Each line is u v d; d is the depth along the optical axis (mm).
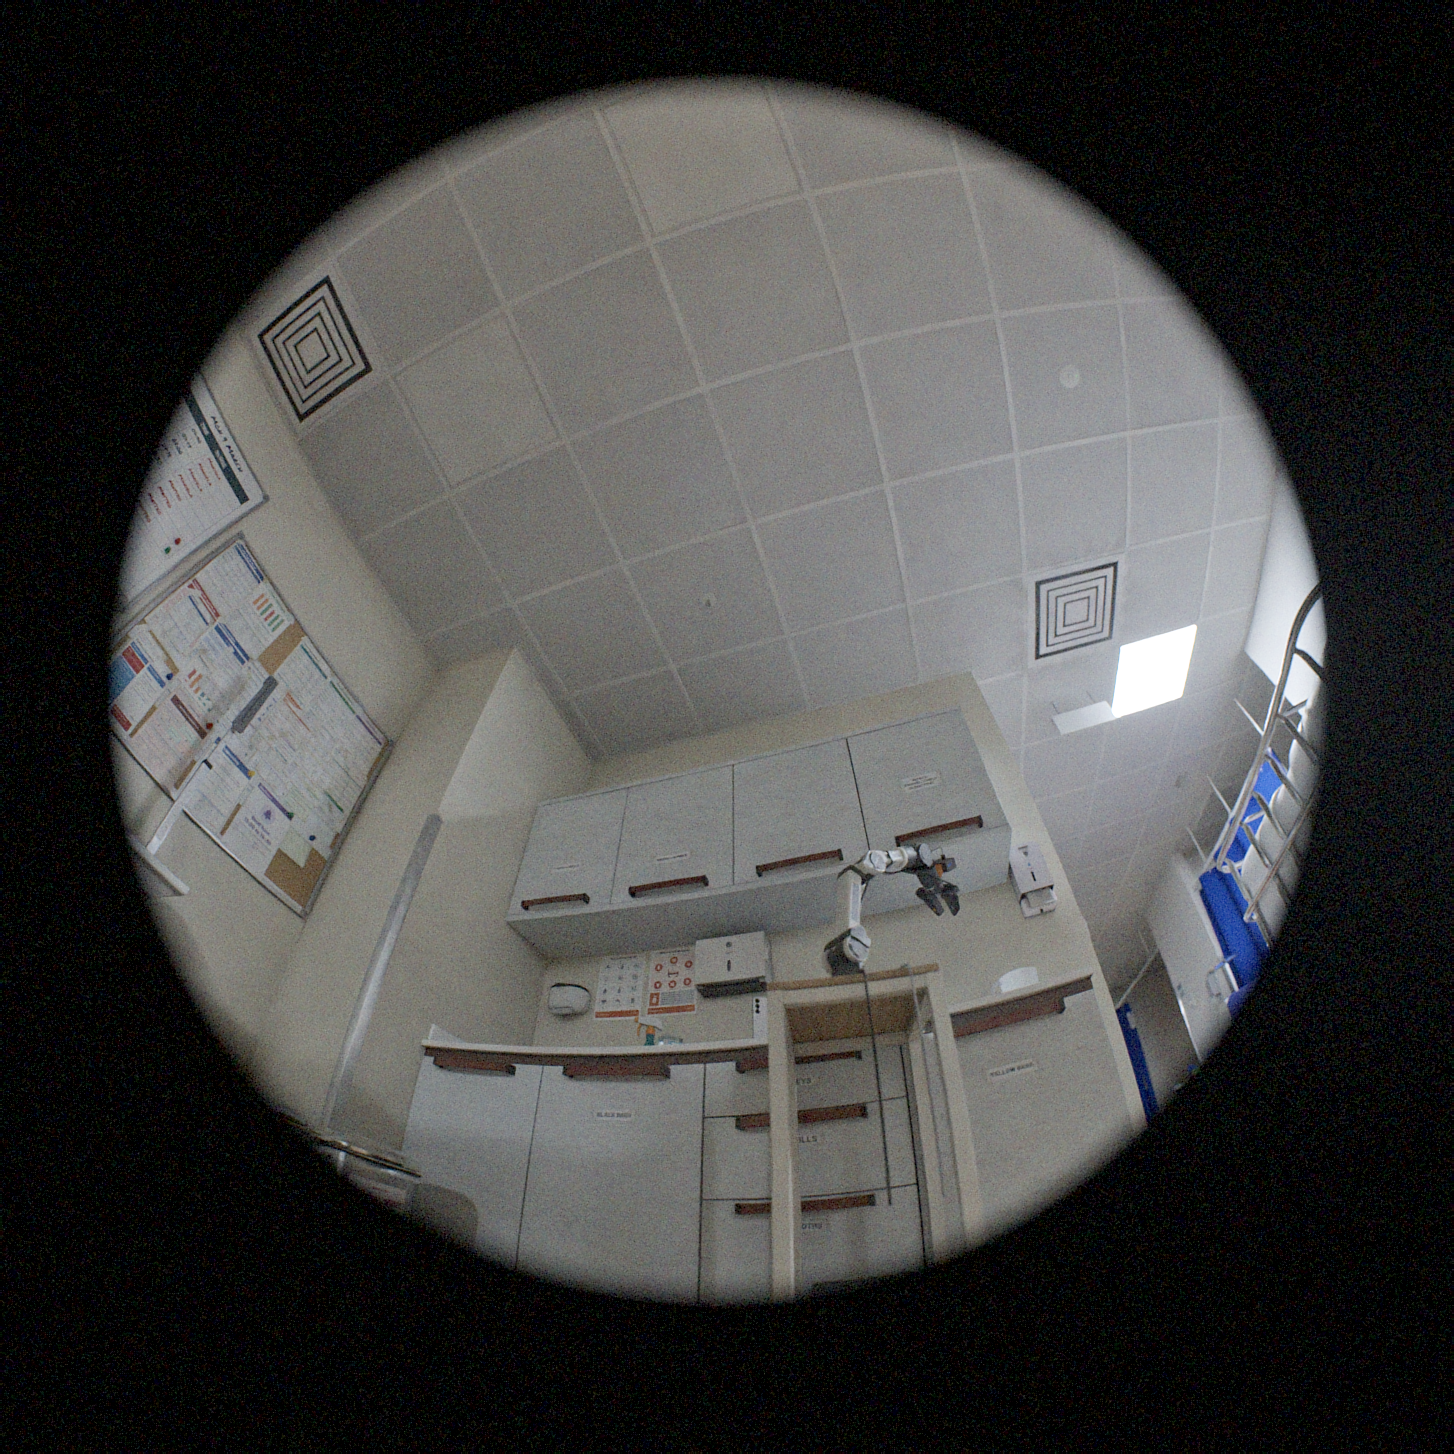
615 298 1807
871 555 2463
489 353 1914
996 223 1544
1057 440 2070
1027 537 2366
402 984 1520
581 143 1418
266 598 1843
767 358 1952
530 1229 989
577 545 2453
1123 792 3489
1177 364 1765
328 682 2112
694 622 2700
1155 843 3930
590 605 2646
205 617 1539
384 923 1579
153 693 1282
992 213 1520
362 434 2082
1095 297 1661
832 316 1840
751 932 2120
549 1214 1018
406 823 1953
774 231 1646
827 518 2361
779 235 1655
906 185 1496
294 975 1501
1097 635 2673
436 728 2425
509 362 1942
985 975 1700
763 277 1758
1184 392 1837
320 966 1505
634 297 1807
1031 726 3089
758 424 2118
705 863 2064
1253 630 2536
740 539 2432
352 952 1519
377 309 1750
